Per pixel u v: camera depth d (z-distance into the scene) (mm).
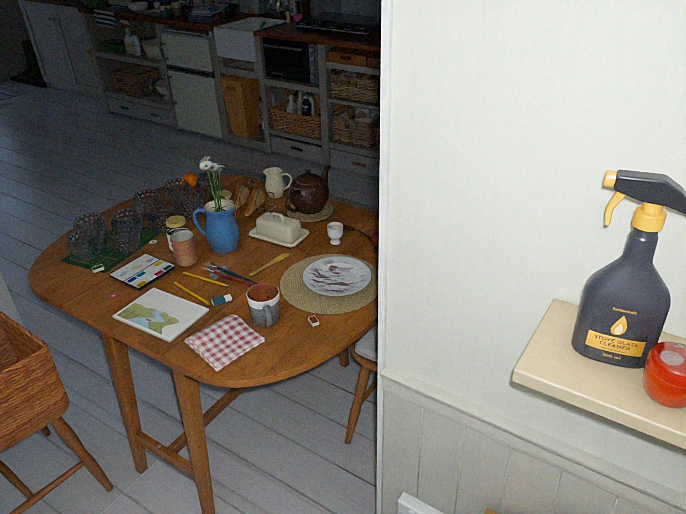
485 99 821
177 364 1397
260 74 4095
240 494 1933
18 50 6349
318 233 1913
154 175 4141
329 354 1428
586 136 769
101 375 2429
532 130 805
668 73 686
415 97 881
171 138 4759
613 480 998
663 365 686
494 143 845
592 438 998
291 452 2070
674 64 679
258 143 4429
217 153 4464
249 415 2220
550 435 1047
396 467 1344
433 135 894
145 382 2386
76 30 5334
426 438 1234
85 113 5343
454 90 841
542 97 777
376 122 3853
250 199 2008
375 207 3628
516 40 762
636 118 726
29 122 5158
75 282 1706
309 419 2195
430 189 943
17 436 1608
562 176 812
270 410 2238
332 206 2061
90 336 2645
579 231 836
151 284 1687
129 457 2073
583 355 788
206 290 1653
